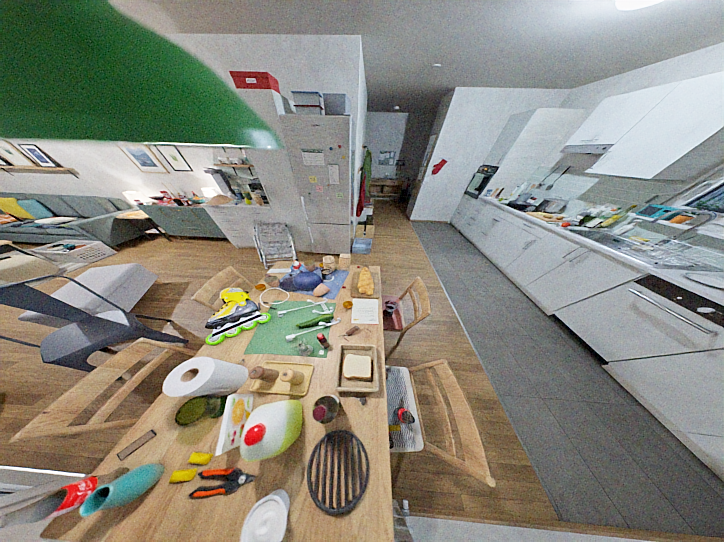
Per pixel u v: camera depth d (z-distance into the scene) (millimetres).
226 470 459
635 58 1497
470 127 2601
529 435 1009
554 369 1325
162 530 392
